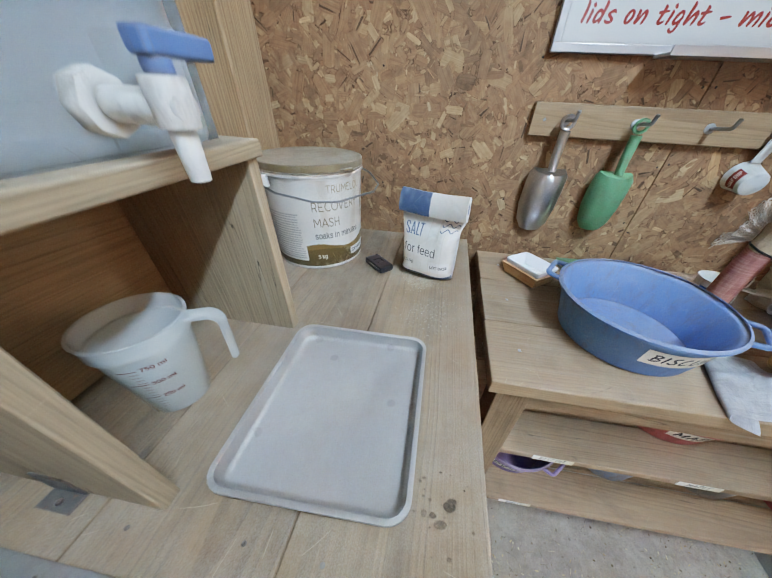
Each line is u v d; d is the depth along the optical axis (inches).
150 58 6.37
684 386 19.85
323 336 18.80
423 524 10.97
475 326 39.47
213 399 14.95
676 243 31.97
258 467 12.31
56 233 13.07
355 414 14.52
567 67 24.50
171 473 12.04
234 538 10.40
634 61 23.60
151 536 10.35
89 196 7.06
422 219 23.74
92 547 10.04
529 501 35.25
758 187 25.72
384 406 14.96
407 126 29.21
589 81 24.82
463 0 23.06
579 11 22.07
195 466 12.30
